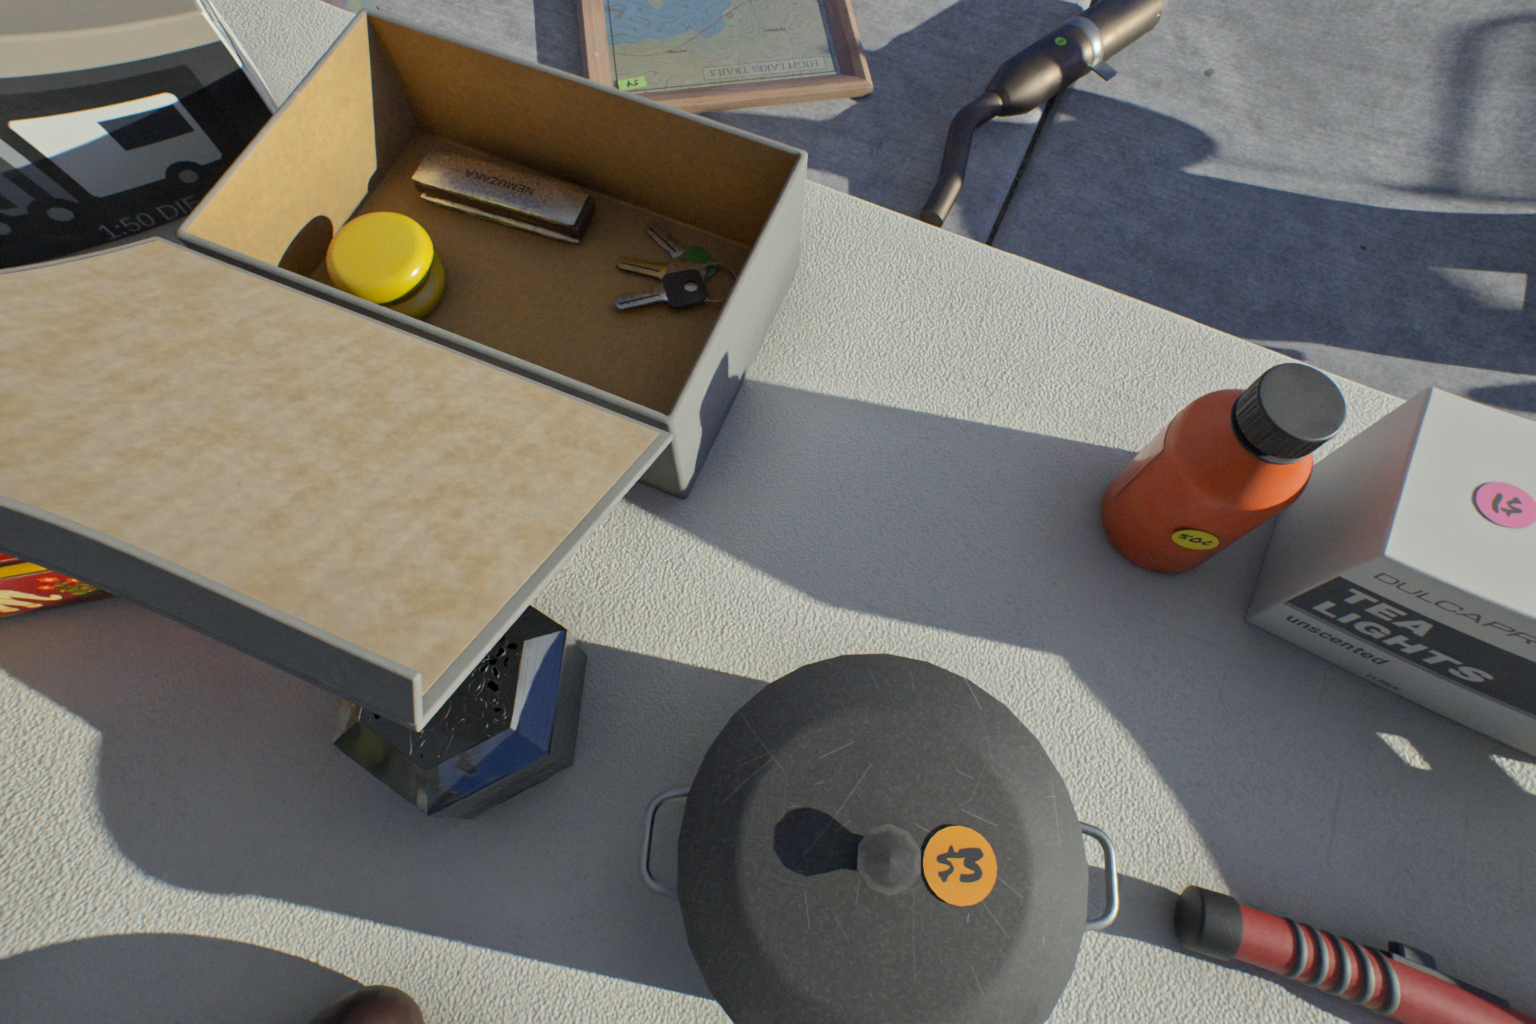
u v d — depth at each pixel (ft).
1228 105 5.052
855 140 4.891
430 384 1.124
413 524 0.918
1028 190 4.783
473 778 1.092
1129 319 1.585
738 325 1.330
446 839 1.234
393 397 1.084
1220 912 1.144
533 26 5.176
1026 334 1.569
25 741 1.275
